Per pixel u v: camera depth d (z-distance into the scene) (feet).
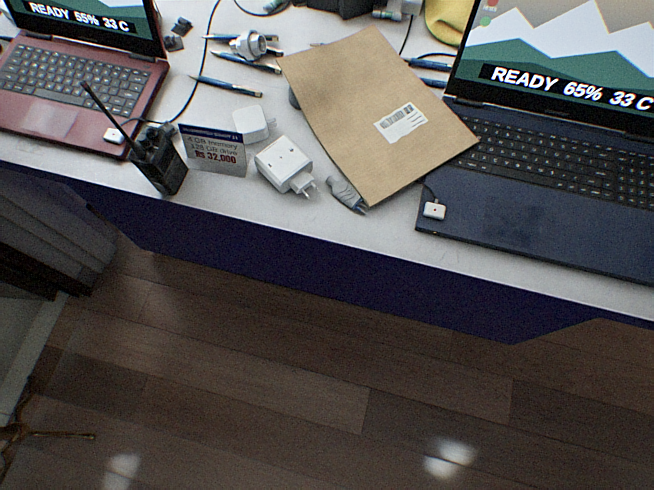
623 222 2.122
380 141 2.315
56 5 2.365
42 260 3.962
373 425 4.277
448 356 4.508
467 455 4.179
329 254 3.252
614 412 4.308
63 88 2.427
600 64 2.066
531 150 2.264
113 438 4.250
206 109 2.439
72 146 2.324
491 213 2.142
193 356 4.521
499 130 2.309
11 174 3.289
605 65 2.064
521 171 2.225
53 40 2.553
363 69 2.478
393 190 2.184
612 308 2.030
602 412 4.308
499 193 2.181
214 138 2.162
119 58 2.502
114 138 2.275
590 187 2.188
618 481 4.095
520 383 4.408
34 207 3.592
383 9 2.697
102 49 2.526
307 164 2.190
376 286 3.699
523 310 3.265
